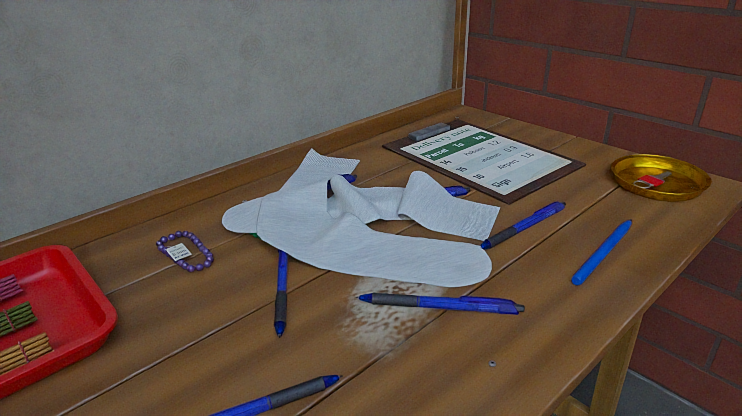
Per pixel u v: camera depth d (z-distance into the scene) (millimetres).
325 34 715
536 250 518
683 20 671
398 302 444
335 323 434
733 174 691
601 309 440
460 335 417
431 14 842
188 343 418
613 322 426
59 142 536
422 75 879
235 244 542
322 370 389
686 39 676
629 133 774
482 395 365
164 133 608
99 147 564
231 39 624
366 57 780
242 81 654
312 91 734
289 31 674
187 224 580
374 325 430
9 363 380
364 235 541
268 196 590
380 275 485
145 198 577
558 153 720
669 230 543
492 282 476
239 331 428
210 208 610
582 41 777
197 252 531
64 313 452
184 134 626
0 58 478
